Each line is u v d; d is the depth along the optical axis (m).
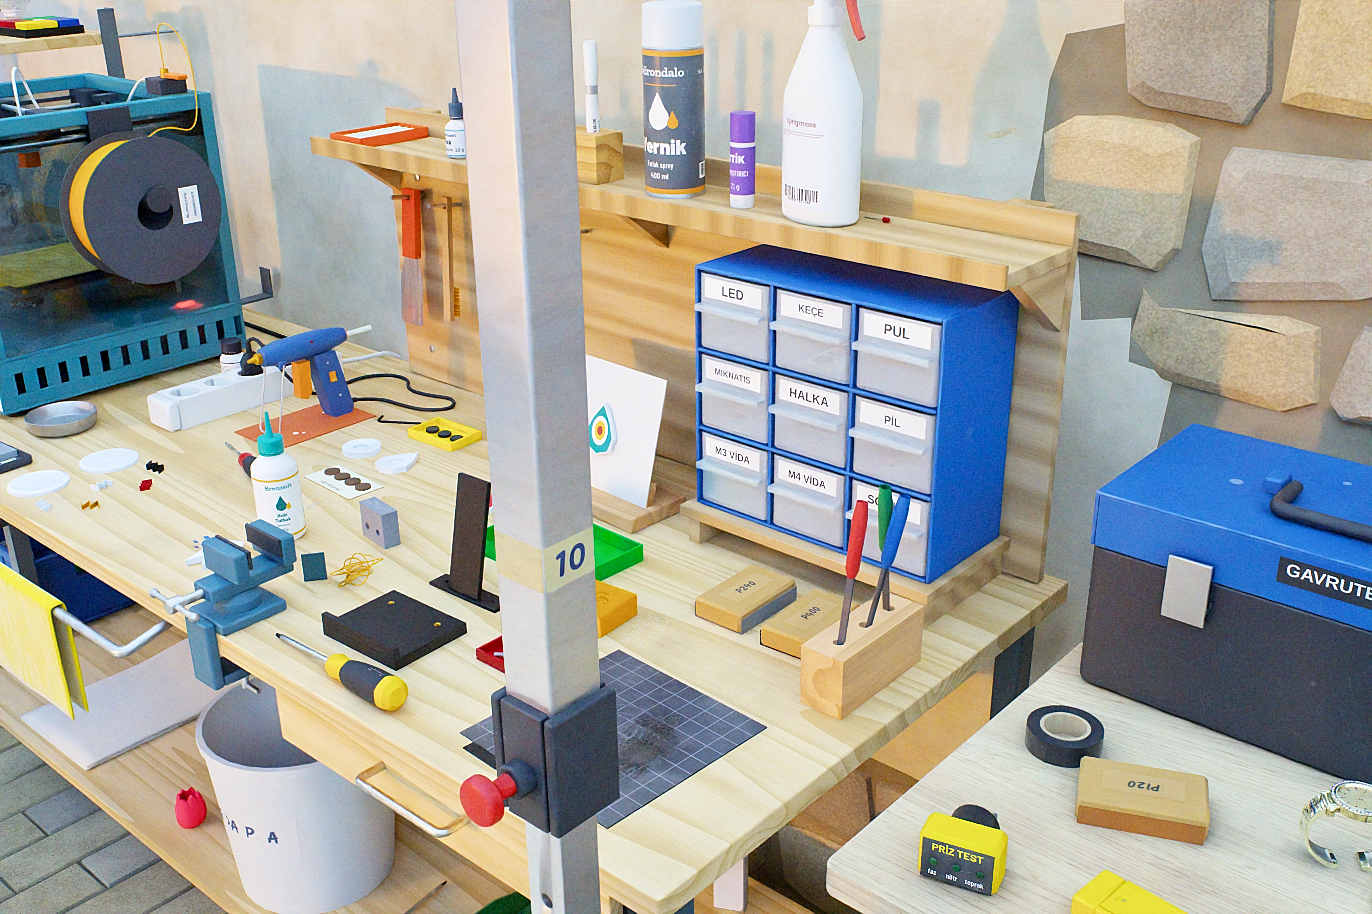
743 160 1.428
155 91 1.971
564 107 0.660
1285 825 1.040
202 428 1.865
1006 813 1.057
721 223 1.400
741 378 1.423
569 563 0.747
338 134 1.807
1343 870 0.993
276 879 1.812
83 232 1.849
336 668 1.264
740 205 1.448
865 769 1.928
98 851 2.257
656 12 1.423
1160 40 1.335
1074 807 1.063
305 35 2.254
